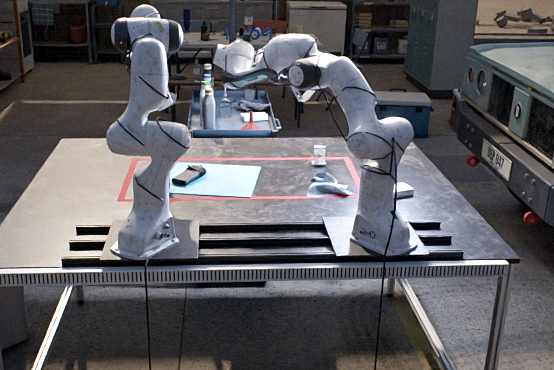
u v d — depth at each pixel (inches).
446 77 306.52
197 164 113.67
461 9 296.29
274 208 96.84
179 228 87.39
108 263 80.13
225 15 364.81
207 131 132.55
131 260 79.16
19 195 190.91
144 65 77.05
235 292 142.45
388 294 141.64
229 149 122.14
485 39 409.28
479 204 190.99
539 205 127.23
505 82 159.01
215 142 125.94
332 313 135.38
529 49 160.38
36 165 214.82
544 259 159.53
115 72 352.41
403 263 81.83
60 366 117.53
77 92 308.98
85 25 372.69
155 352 121.90
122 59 373.24
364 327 130.83
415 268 81.48
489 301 140.92
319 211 96.11
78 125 258.38
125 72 352.88
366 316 134.56
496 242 87.59
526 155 138.32
